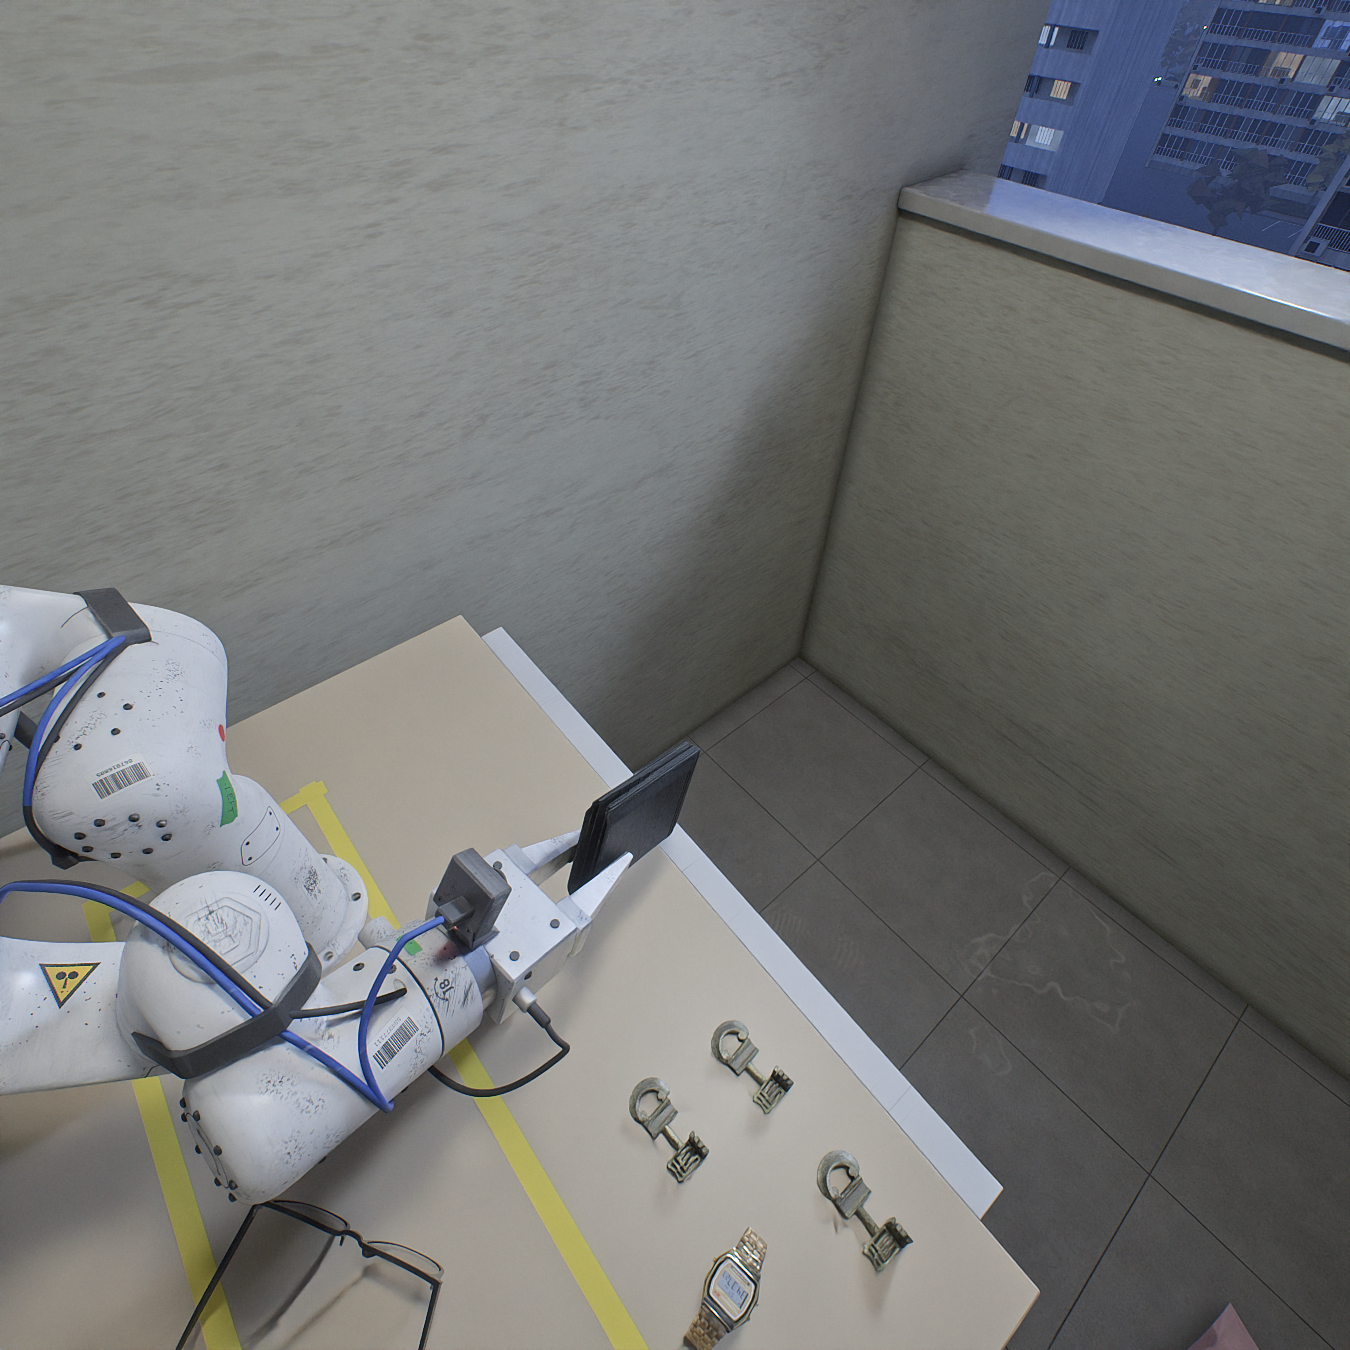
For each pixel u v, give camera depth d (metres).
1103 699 1.375
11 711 0.395
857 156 1.073
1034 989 1.482
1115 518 1.188
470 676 0.848
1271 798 1.218
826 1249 0.502
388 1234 0.505
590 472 1.093
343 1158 0.534
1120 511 1.176
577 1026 0.596
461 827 0.716
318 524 0.848
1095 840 1.565
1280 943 1.341
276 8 0.566
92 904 0.660
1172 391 1.035
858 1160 0.537
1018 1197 1.251
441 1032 0.388
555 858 0.509
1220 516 1.067
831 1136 0.547
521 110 0.728
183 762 0.426
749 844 1.692
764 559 1.613
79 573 0.710
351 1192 0.521
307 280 0.691
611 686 1.500
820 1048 0.587
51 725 0.419
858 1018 1.441
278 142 0.615
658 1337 0.471
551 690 0.839
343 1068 0.341
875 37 0.966
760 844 1.692
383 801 0.735
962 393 1.288
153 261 0.607
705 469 1.277
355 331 0.748
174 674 0.457
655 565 1.349
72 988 0.381
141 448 0.682
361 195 0.679
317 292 0.703
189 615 0.809
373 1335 0.471
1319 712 1.094
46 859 0.689
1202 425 1.027
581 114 0.770
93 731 0.408
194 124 0.574
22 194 0.534
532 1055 0.581
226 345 0.678
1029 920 1.578
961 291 1.199
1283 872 1.267
